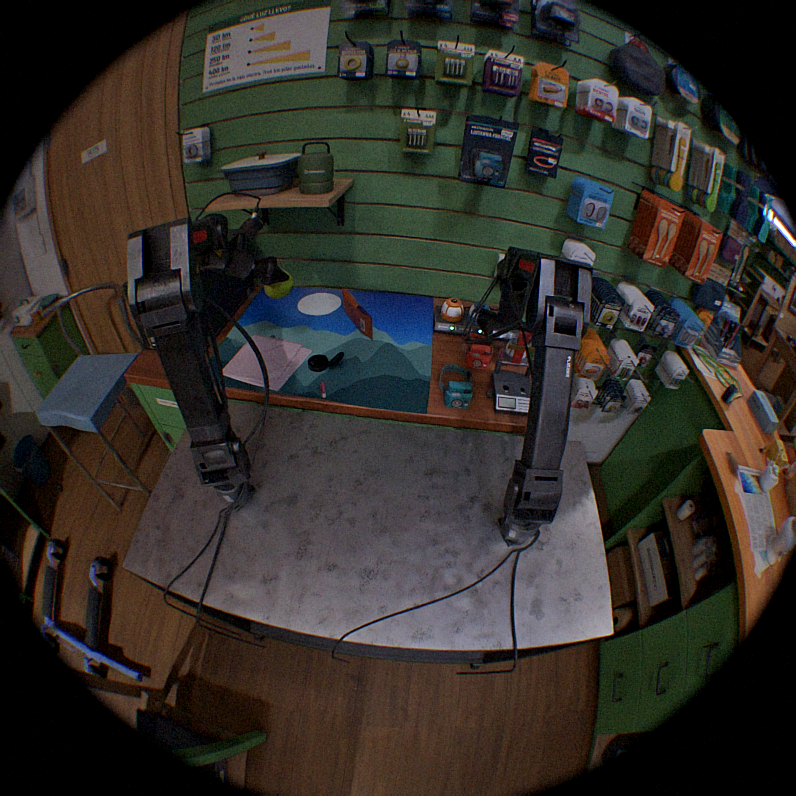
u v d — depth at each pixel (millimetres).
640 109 513
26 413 1305
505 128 627
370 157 846
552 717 806
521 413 781
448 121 750
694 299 921
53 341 1210
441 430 709
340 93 711
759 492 565
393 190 912
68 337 1025
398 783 611
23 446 1226
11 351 1121
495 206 908
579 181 755
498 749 724
